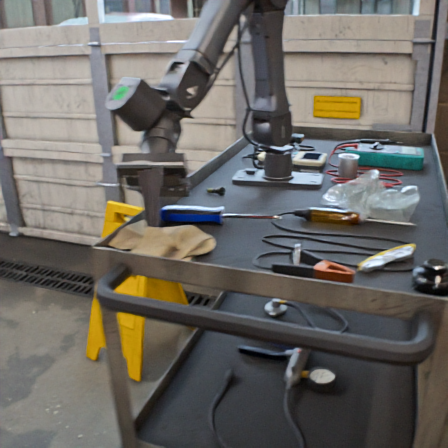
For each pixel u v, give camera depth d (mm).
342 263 670
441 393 566
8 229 2986
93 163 2602
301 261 680
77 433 1494
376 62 1920
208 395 953
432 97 1822
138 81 709
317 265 637
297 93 2081
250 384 980
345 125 2052
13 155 2744
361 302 562
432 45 1848
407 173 1060
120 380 761
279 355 1029
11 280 2441
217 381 991
